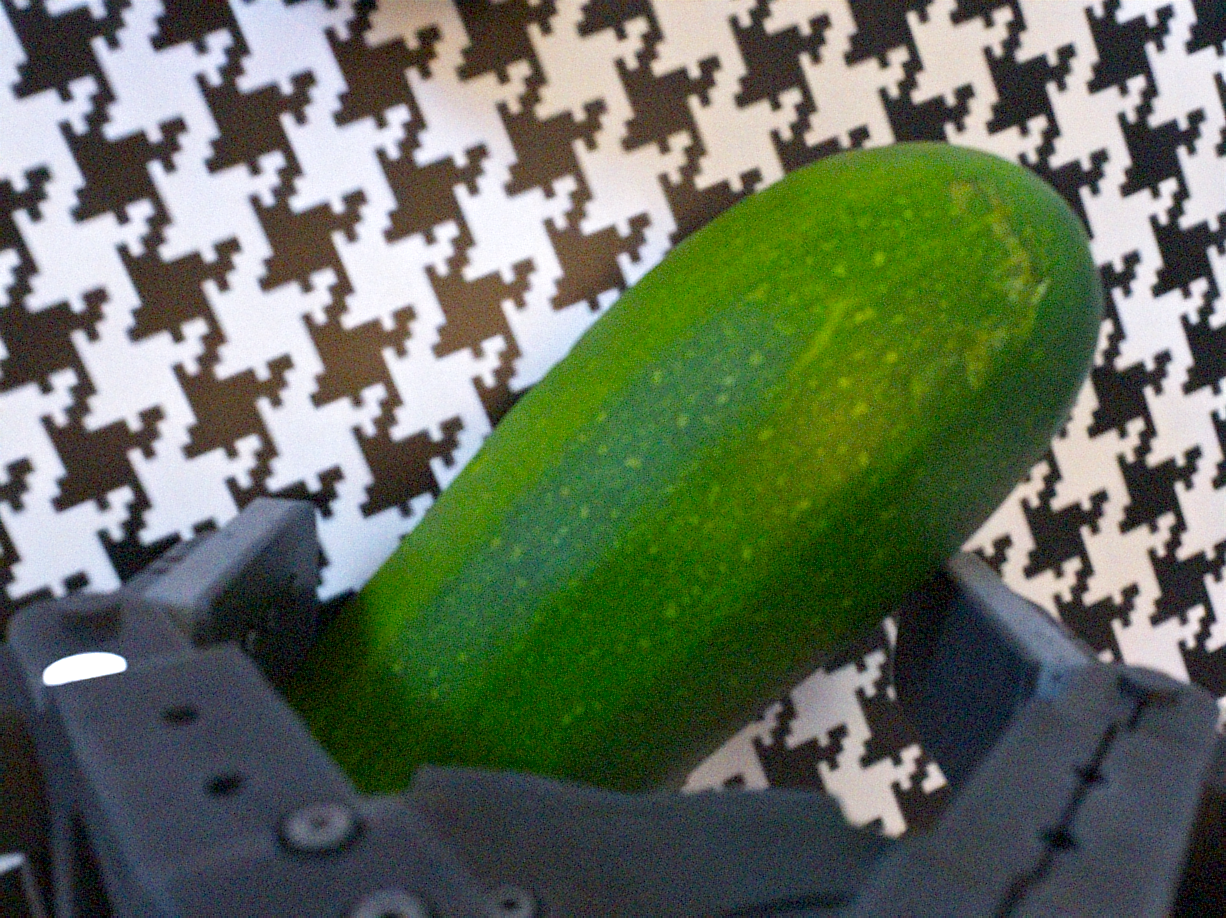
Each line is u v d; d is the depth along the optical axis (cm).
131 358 13.8
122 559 14.0
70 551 13.9
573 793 7.1
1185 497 16.8
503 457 11.5
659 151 14.8
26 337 13.5
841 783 16.2
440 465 14.6
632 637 10.3
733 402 10.1
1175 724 8.4
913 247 10.2
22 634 8.3
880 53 15.3
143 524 14.0
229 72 13.7
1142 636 16.9
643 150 14.8
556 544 10.5
